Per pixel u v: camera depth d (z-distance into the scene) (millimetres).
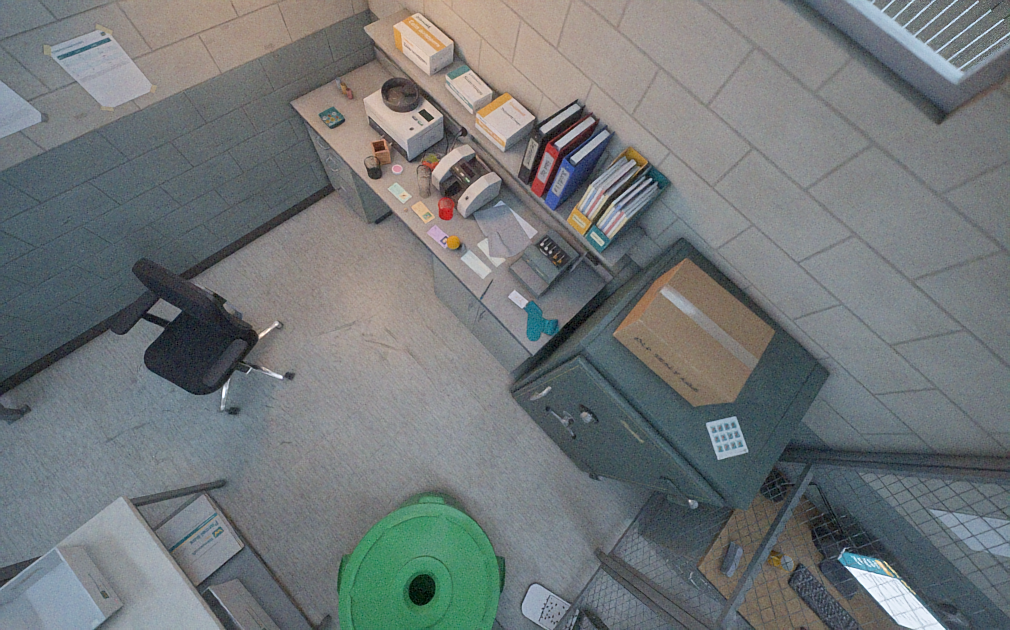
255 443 2449
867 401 1472
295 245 2904
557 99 1614
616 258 1668
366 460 2521
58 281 2057
